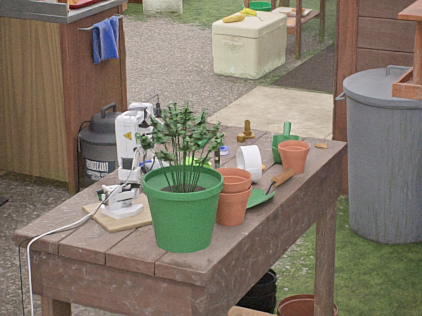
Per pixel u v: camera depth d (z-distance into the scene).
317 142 3.404
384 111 4.486
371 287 4.327
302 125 6.315
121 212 2.804
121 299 2.684
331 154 3.296
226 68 7.335
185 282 2.554
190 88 7.073
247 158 3.011
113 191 2.795
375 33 4.948
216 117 6.471
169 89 7.054
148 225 2.788
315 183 3.196
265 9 8.346
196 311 2.591
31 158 5.356
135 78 7.312
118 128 2.787
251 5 8.540
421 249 4.668
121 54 5.522
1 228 4.913
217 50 7.318
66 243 2.686
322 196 3.274
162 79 7.285
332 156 3.282
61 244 2.688
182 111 2.541
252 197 2.939
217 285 2.622
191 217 2.578
